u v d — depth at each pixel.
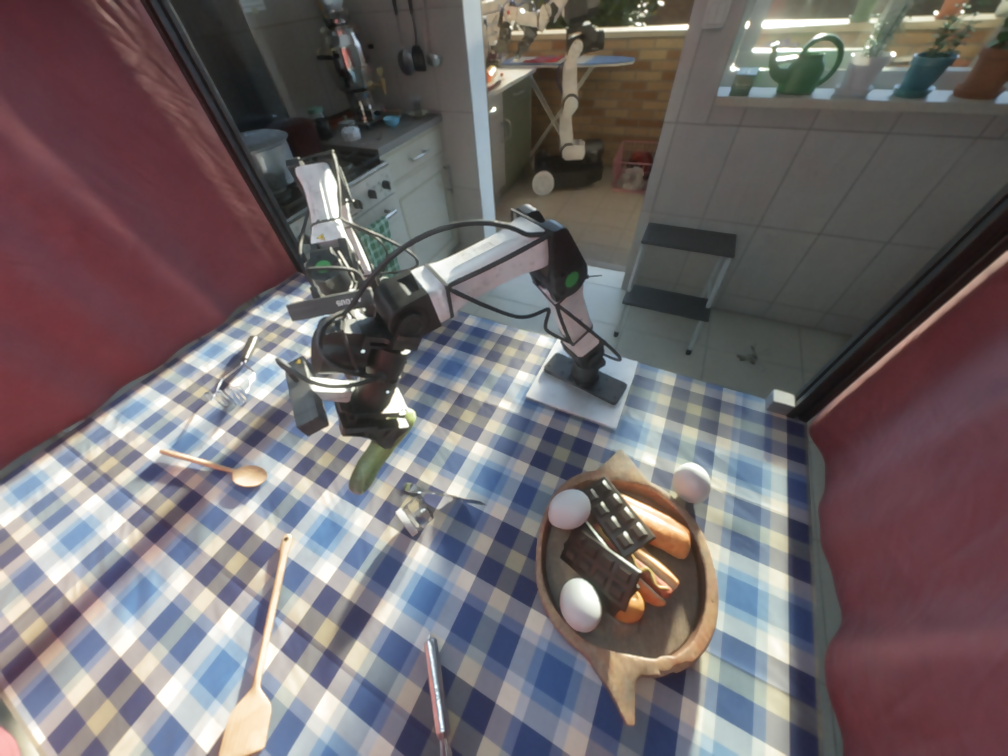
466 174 2.175
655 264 2.066
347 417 0.487
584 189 3.290
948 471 0.430
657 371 0.872
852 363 0.620
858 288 1.713
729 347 1.890
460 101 1.887
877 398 0.594
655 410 0.798
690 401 0.808
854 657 0.463
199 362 1.009
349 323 0.434
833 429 0.677
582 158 3.173
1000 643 0.326
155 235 0.919
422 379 0.908
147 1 0.753
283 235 1.161
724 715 0.477
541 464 0.732
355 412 0.489
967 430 0.420
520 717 0.489
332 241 0.655
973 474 0.401
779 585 0.568
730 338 1.932
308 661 0.546
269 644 0.563
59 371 0.841
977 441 0.407
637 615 0.513
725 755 0.453
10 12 0.644
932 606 0.412
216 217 1.022
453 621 0.566
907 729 0.382
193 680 0.540
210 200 0.993
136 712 0.521
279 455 0.790
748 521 0.633
